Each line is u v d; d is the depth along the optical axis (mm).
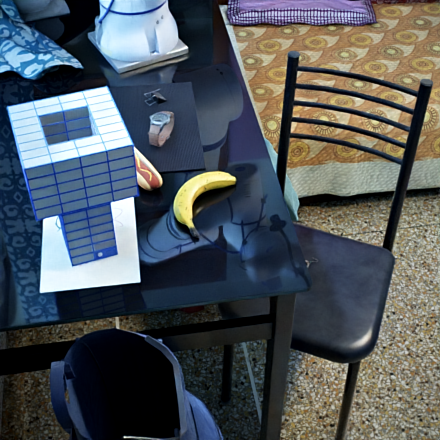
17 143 1069
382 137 1586
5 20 1765
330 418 1878
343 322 1564
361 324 1561
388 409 1897
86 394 1024
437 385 1948
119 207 1355
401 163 1591
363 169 2318
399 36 2547
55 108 1134
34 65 1674
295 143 2191
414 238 2343
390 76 2367
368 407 1901
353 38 2538
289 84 1576
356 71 2388
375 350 2030
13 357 1269
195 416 1047
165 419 1232
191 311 2124
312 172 2291
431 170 2365
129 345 1063
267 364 1446
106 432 1154
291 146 2200
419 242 2330
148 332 1306
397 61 2431
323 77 2363
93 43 1769
